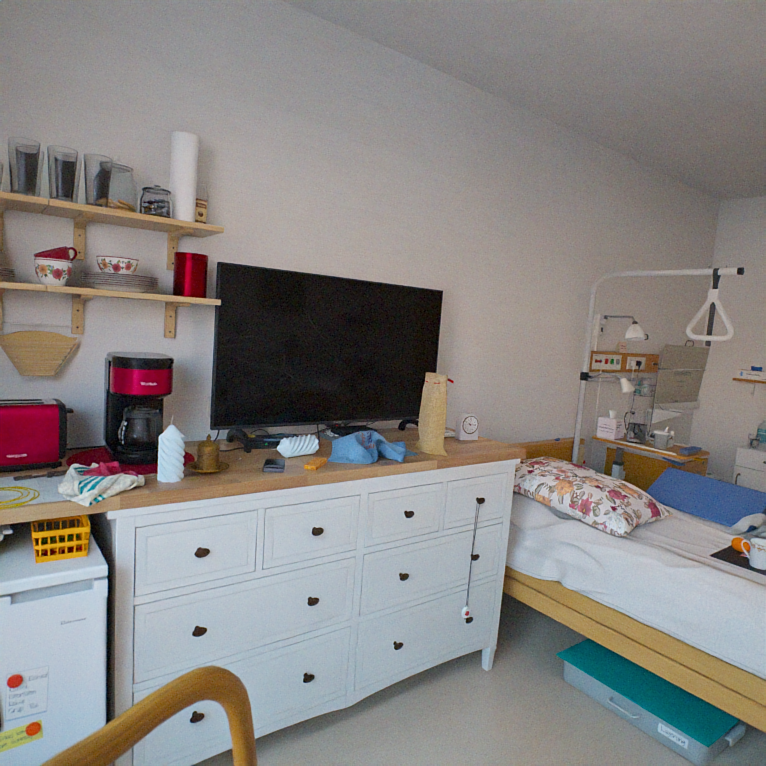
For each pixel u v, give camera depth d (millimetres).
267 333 2019
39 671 1264
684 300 4163
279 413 2089
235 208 2039
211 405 1938
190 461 1761
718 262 4335
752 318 4145
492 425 3039
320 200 2242
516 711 2165
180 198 1776
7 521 1255
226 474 1659
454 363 2807
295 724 2008
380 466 1893
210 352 2054
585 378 3213
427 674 2364
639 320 3811
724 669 1809
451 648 2246
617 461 3527
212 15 1899
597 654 2395
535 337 3162
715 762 1949
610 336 3620
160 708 791
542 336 3198
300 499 1729
